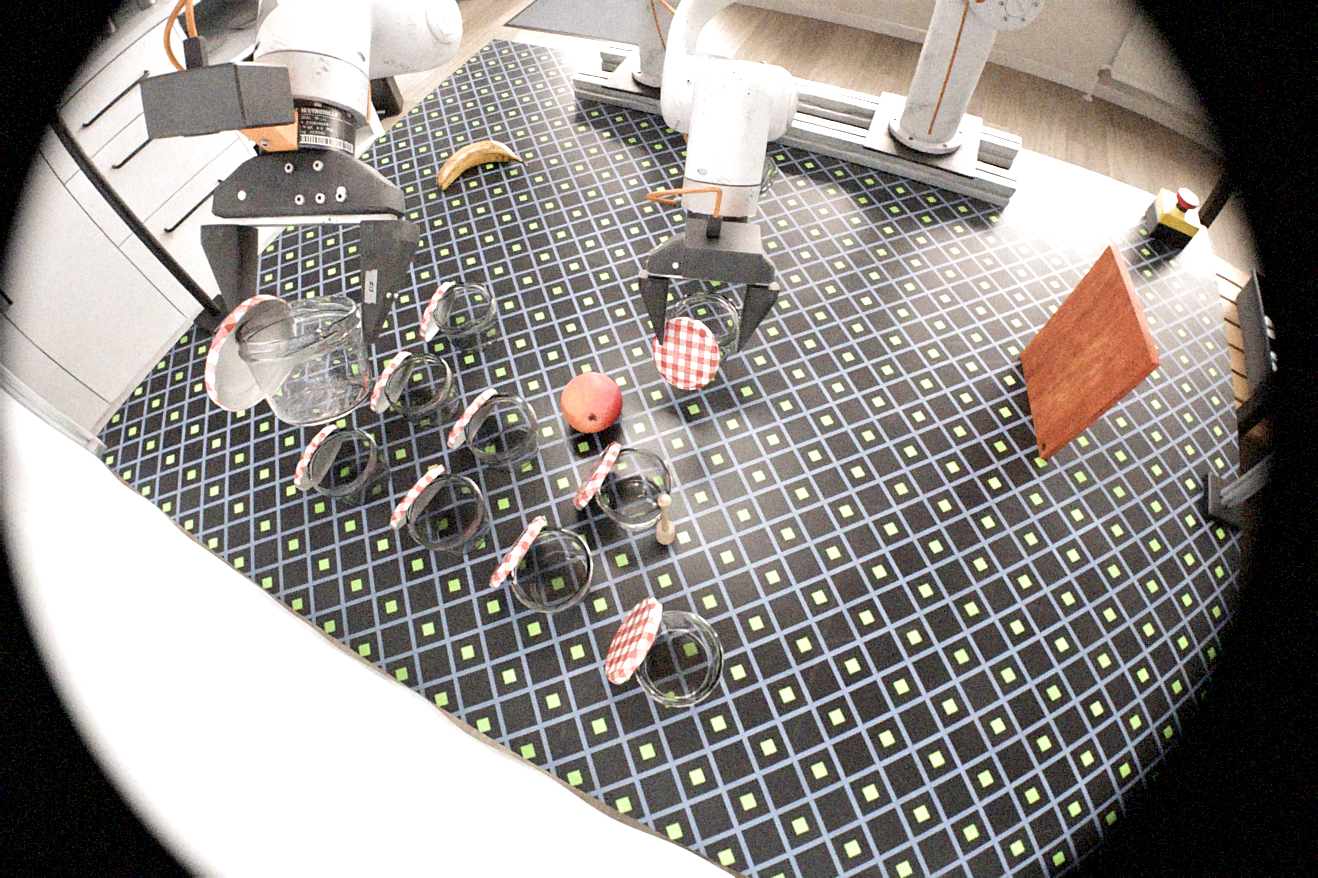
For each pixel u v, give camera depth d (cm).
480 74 113.1
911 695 51.5
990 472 62.6
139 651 21.8
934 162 84.0
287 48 31.2
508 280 82.1
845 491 62.7
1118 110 219.9
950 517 60.3
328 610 58.9
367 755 29.3
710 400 69.7
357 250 87.6
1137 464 61.6
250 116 25.7
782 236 83.5
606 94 102.9
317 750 25.7
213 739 19.7
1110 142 207.3
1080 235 81.2
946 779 47.4
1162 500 59.0
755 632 55.7
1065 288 75.9
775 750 50.1
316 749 25.8
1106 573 55.6
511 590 59.2
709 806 48.0
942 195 86.7
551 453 67.2
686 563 59.6
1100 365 53.4
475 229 88.2
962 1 68.6
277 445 70.0
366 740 32.2
